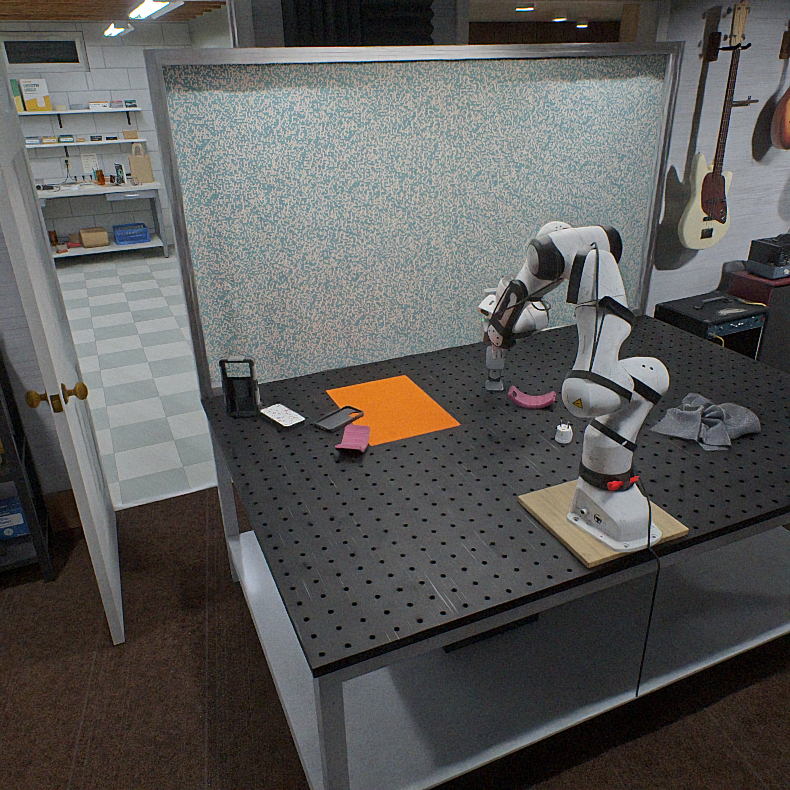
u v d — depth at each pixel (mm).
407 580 1480
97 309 5793
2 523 2712
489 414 2172
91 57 6908
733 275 3943
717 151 3512
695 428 1993
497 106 2386
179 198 2043
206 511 3106
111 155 7312
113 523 2886
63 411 2001
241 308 2296
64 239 7435
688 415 2043
